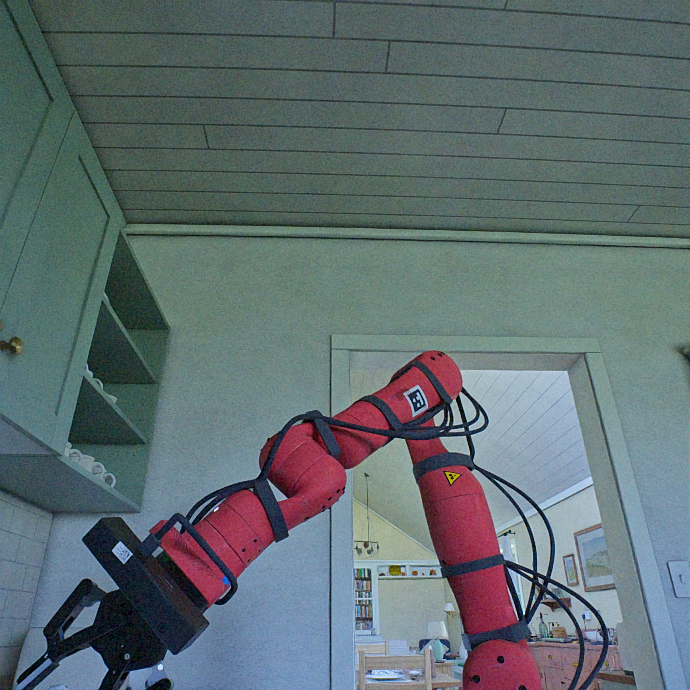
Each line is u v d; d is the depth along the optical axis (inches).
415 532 439.37
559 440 200.11
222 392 77.00
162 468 71.23
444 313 85.42
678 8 58.15
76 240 47.88
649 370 82.12
